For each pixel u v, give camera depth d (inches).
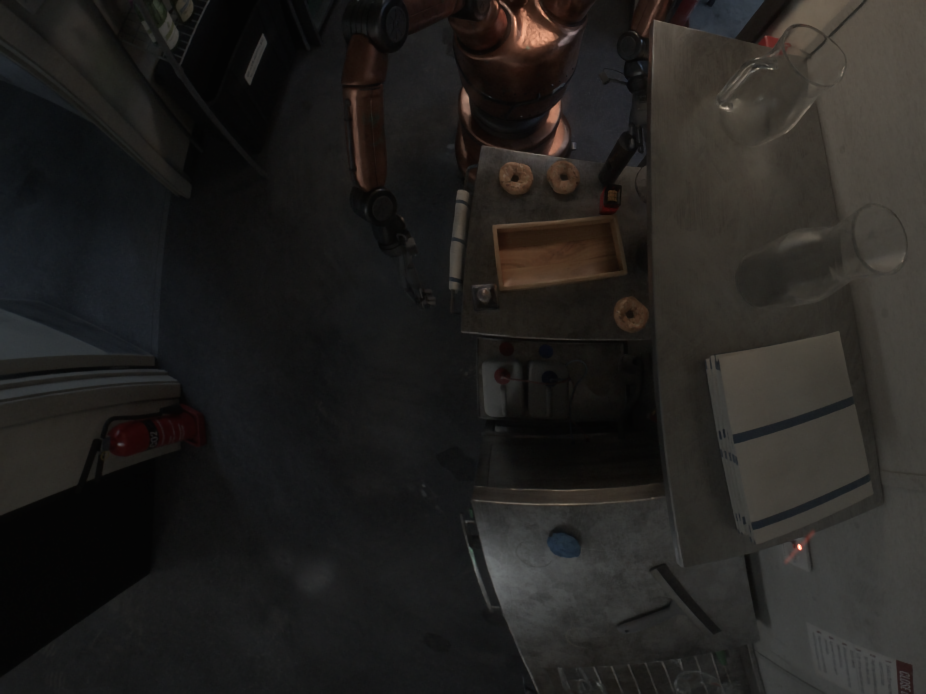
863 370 21.58
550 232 38.47
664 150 23.36
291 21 52.74
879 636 11.55
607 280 39.16
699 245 21.41
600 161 80.84
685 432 15.83
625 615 15.38
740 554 12.90
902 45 24.98
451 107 70.32
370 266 49.37
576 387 51.42
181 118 28.94
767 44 36.15
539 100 47.02
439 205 60.95
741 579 21.26
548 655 9.05
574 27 46.27
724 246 22.05
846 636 13.13
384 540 22.10
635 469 30.93
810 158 28.17
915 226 21.48
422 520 29.57
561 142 68.72
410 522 27.95
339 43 62.38
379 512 25.64
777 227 24.23
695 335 18.72
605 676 11.04
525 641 9.39
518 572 14.70
